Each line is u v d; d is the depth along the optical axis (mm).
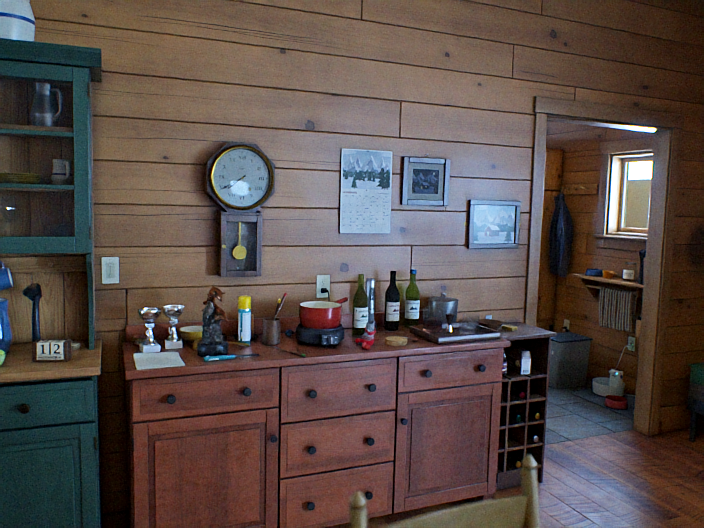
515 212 3362
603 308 4967
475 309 3335
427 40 3059
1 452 2065
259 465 2424
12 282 2387
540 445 3249
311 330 2615
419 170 3098
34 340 2331
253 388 2377
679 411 4086
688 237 3953
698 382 3812
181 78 2611
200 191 2688
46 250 2179
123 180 2556
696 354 4097
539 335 3123
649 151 4687
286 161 2830
